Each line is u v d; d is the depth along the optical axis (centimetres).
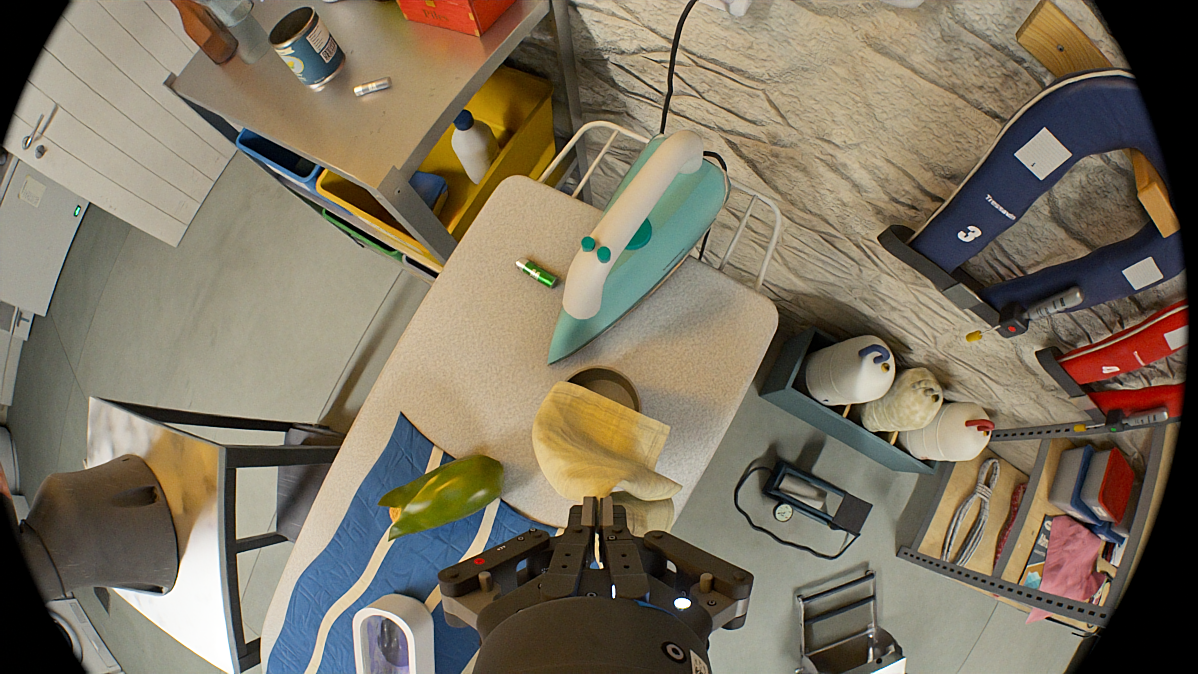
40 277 157.3
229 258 160.9
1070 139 25.0
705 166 49.1
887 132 51.4
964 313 72.9
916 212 60.7
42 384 162.2
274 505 138.4
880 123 50.9
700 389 51.7
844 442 129.0
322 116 54.6
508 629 11.8
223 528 49.2
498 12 54.9
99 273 171.0
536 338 54.2
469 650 46.7
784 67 52.7
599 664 9.4
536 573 20.2
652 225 48.1
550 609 12.0
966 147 43.6
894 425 94.8
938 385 80.1
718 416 51.0
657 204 48.5
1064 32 19.3
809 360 114.0
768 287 118.1
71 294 172.0
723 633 121.0
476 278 56.3
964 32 30.6
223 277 159.3
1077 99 21.2
